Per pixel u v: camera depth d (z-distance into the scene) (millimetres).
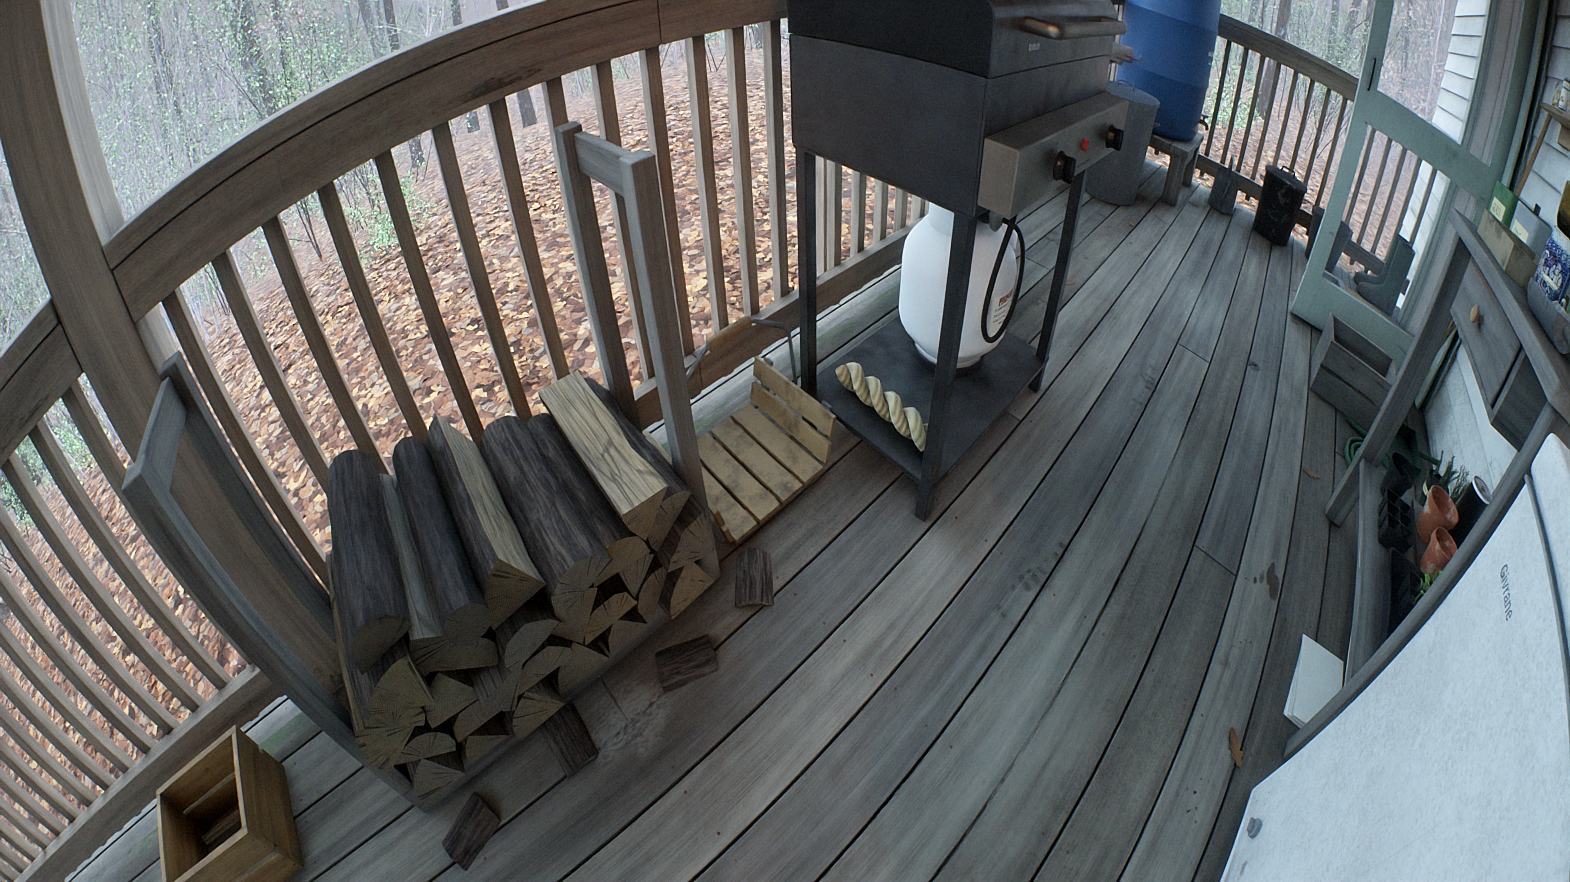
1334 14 10962
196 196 482
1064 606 1133
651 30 976
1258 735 852
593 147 802
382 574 668
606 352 1085
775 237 1541
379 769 707
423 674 684
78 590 1444
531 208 4229
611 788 904
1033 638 1089
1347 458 1327
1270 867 530
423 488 815
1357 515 1187
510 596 772
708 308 3057
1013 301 1241
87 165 314
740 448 1451
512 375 1114
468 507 799
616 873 799
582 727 978
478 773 895
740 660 1090
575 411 1049
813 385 1466
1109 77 2893
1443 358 1319
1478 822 170
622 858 818
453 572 707
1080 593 1151
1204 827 759
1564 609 146
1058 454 1441
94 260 354
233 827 644
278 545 681
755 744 972
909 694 1029
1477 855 150
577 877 786
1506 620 241
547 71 870
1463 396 1135
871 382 1397
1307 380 1630
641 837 847
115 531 1822
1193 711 929
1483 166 949
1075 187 1253
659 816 875
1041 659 1055
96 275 364
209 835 597
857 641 1113
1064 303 1943
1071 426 1511
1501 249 469
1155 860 743
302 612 848
